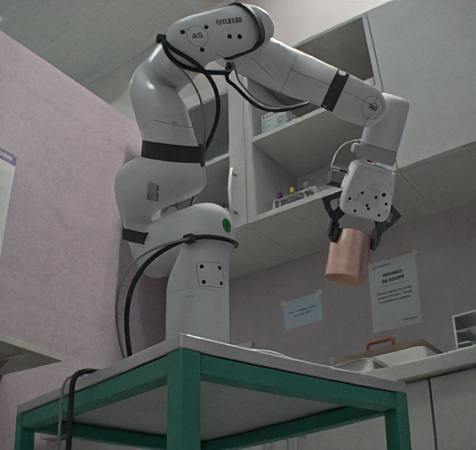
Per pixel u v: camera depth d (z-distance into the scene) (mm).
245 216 1866
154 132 1024
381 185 1243
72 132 2143
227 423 1002
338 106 1127
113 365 757
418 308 1731
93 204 2126
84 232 2052
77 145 2145
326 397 762
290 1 2565
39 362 1512
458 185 1680
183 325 931
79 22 2924
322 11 2426
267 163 2030
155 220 1071
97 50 3099
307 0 2505
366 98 1129
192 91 2716
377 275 1851
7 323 1695
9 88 1955
